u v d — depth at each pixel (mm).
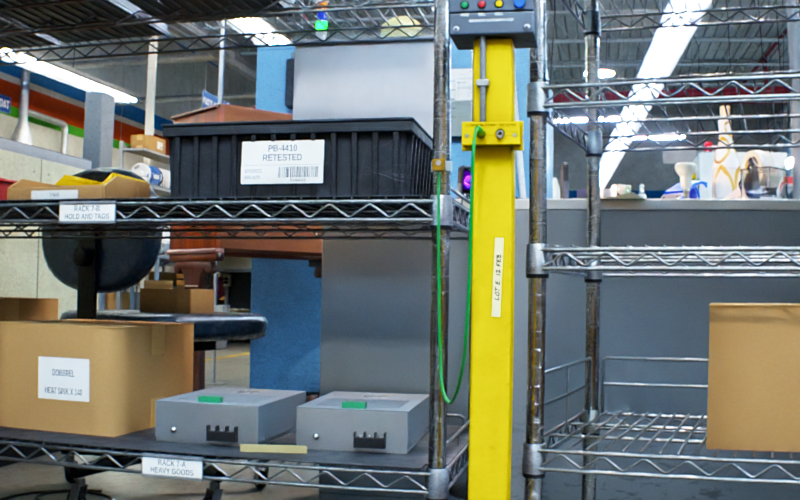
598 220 1722
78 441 1457
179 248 3595
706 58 19658
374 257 2164
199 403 1487
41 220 1463
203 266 3462
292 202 1377
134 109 13854
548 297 2078
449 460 1384
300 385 4177
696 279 2013
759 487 1961
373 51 1833
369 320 2159
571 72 21607
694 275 1666
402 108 1815
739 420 1256
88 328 1539
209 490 2197
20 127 10626
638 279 2039
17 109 10892
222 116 3425
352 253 2175
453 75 3992
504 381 1197
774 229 1982
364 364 2157
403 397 1633
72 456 2452
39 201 1486
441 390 1265
